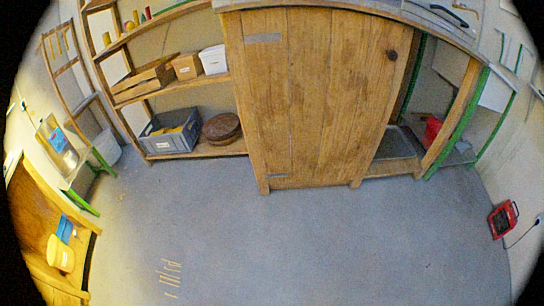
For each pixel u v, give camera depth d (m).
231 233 0.765
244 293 0.569
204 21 0.689
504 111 0.413
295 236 0.748
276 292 0.573
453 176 0.861
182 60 0.624
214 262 0.662
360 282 0.565
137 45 0.688
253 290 0.579
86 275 0.408
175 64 0.635
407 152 0.902
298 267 0.647
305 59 0.399
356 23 0.316
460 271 0.428
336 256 0.665
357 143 0.623
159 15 0.403
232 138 1.006
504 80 0.256
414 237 0.656
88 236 0.536
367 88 0.454
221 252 0.698
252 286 0.592
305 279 0.607
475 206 0.656
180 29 0.694
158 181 0.983
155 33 0.670
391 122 1.113
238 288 0.583
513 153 0.401
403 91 0.957
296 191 0.913
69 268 0.290
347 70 0.417
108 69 0.733
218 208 0.858
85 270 0.430
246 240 0.741
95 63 0.450
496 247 0.376
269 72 0.425
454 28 0.282
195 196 0.908
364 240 0.699
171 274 0.595
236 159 1.086
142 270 0.576
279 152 0.649
